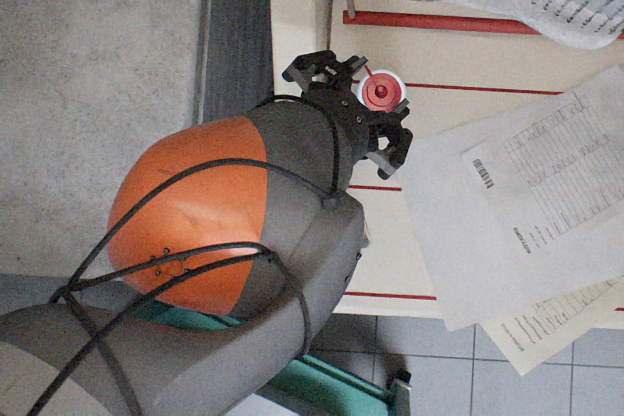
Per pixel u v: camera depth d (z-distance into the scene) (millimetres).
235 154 629
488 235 1081
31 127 1119
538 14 478
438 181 1088
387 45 1102
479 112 1096
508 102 1097
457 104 1097
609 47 1103
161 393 537
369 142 840
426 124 1095
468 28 1059
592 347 1935
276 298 625
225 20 1301
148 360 537
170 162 616
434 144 1092
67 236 1108
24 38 1128
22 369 507
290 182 635
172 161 617
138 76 1124
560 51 1102
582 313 1076
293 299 602
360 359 1931
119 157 1116
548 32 494
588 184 1087
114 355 527
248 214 612
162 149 628
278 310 596
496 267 1079
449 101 1097
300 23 953
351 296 1078
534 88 1099
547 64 1101
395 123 893
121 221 550
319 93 808
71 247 1107
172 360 547
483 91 1098
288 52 975
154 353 542
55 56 1126
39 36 1128
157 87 1123
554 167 1088
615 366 1932
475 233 1083
